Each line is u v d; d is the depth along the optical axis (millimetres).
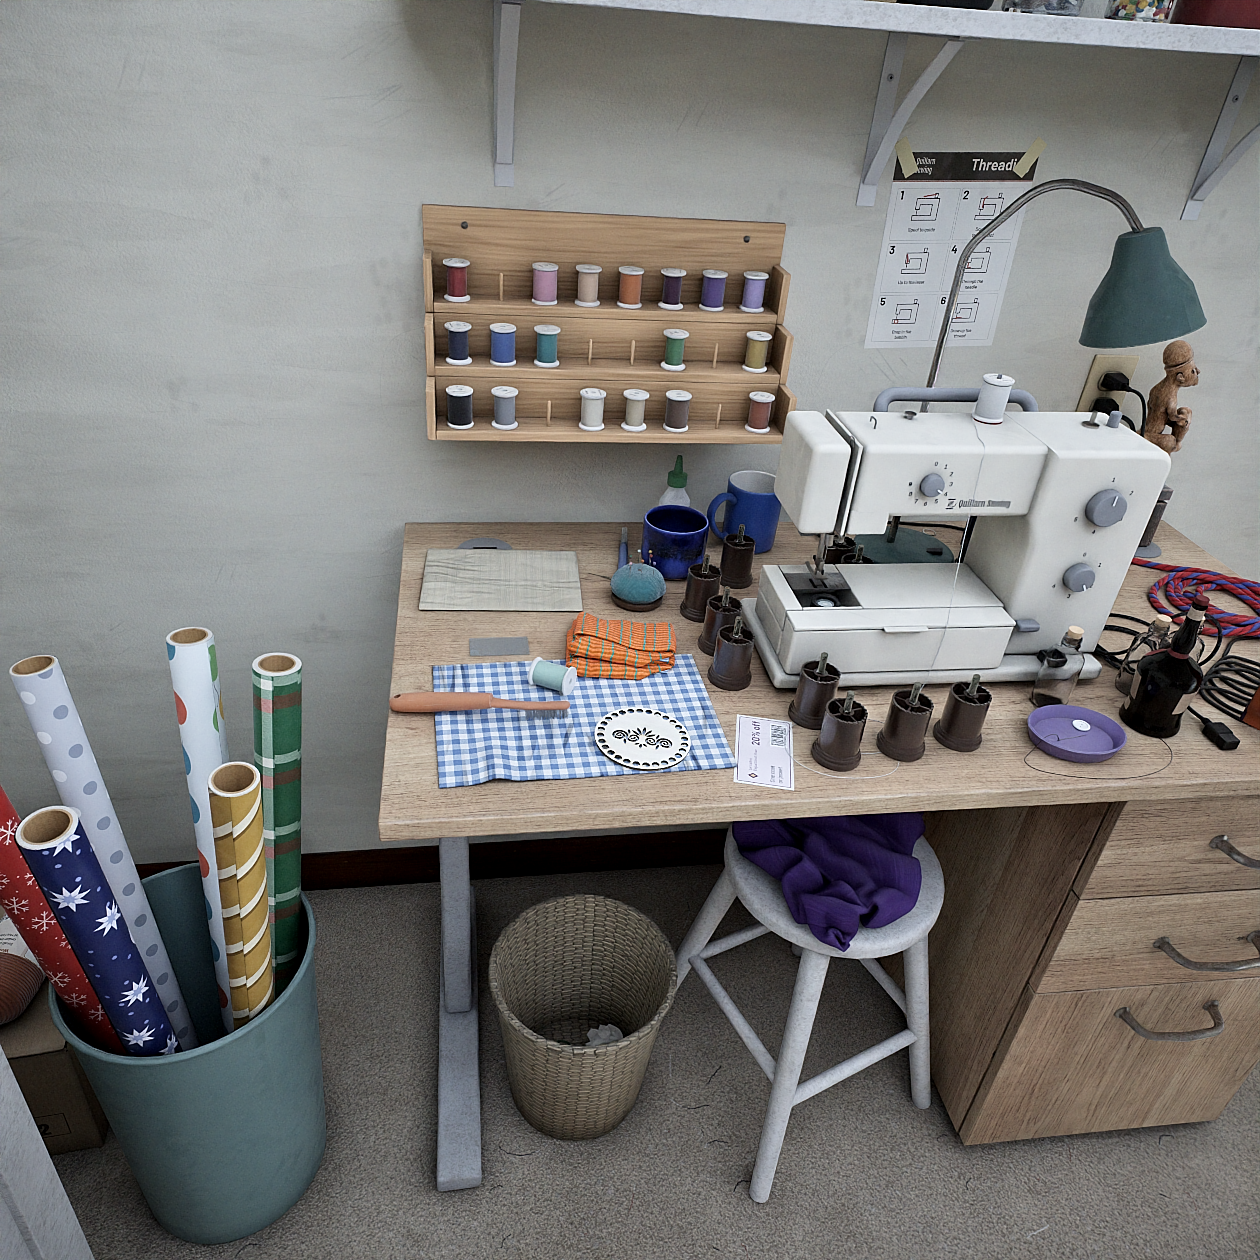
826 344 1333
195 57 1050
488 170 1150
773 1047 1546
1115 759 1026
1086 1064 1328
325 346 1233
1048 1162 1427
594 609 1201
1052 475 996
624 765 948
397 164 1133
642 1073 1377
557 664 1045
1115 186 1275
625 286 1201
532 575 1253
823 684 1001
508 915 1726
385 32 1062
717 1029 1565
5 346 1179
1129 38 967
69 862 816
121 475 1286
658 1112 1442
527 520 1411
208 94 1069
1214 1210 1391
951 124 1202
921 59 1157
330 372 1252
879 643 1052
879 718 1055
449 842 1306
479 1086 1418
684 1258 1280
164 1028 1016
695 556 1255
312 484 1332
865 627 1037
